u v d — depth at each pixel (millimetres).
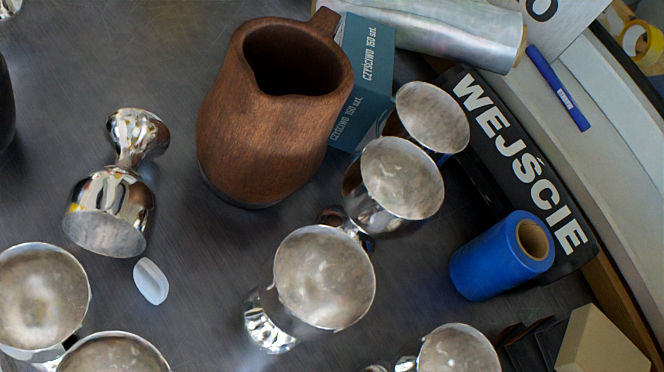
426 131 438
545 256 361
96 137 544
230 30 592
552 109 462
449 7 446
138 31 597
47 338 404
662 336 375
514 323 444
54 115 557
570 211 393
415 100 425
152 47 586
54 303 414
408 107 435
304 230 365
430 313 456
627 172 428
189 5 610
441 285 465
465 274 439
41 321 412
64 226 469
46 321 412
